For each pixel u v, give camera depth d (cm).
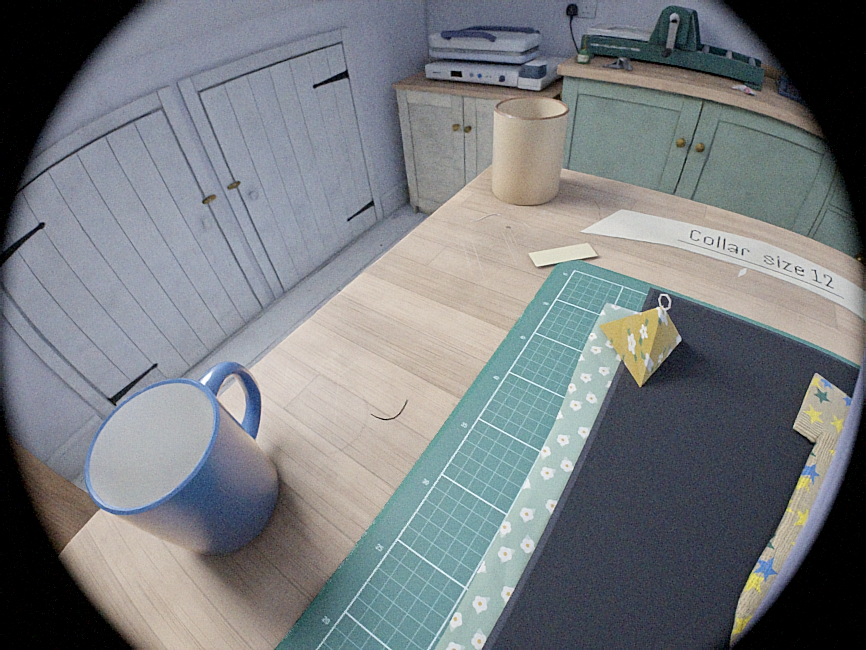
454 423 28.0
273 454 27.8
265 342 163.3
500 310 36.1
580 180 52.4
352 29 157.0
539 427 27.3
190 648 19.0
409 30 184.2
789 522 19.6
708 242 40.7
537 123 40.9
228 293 157.9
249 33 122.7
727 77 114.0
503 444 26.6
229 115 129.0
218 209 140.2
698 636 17.2
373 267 42.3
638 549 20.9
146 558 22.7
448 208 49.7
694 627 17.6
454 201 50.8
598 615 18.8
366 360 33.2
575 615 19.0
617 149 135.5
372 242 208.8
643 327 28.4
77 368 115.6
